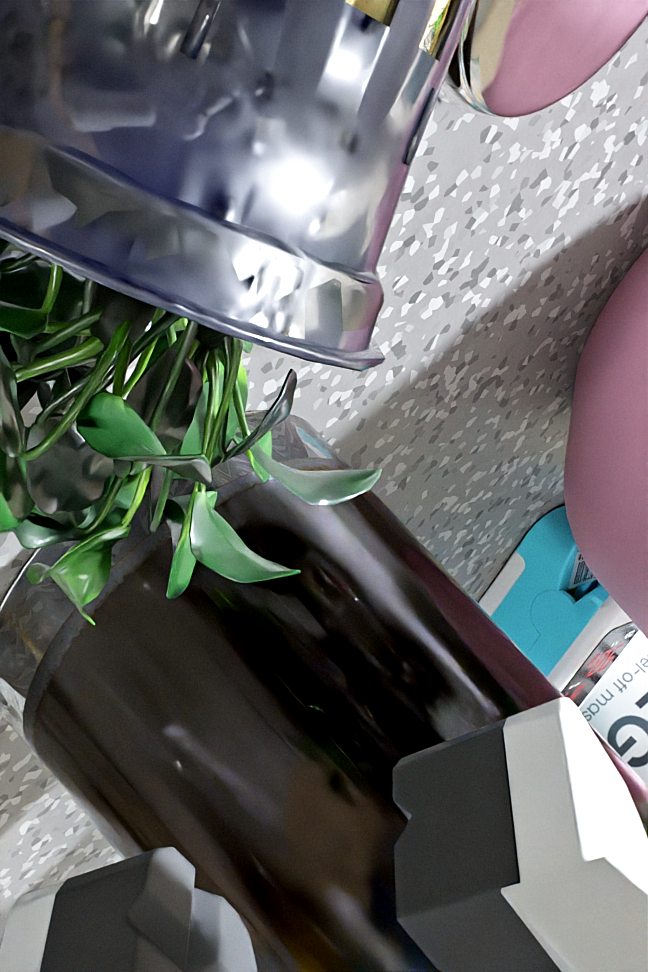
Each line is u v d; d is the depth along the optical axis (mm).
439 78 114
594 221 251
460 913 97
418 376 245
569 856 94
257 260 103
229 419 161
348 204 108
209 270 101
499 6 155
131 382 146
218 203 101
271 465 139
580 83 184
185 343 120
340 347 113
